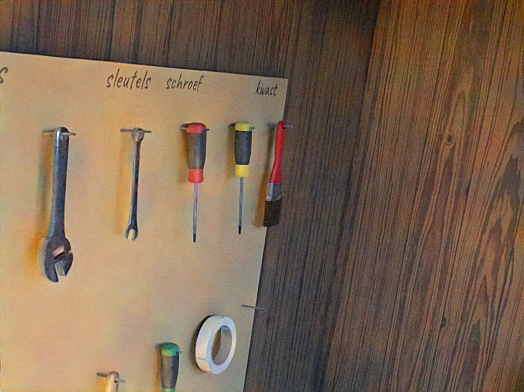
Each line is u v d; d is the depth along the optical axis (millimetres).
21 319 952
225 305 1461
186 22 1158
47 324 999
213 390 1498
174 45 1143
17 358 961
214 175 1308
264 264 1623
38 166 917
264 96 1409
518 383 1812
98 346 1114
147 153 1115
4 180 873
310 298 1927
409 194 1903
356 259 2003
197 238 1304
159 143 1137
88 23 964
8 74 842
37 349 992
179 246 1257
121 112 1038
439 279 1887
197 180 1164
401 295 1946
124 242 1113
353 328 2031
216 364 1366
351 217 1997
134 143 1027
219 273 1408
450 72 1813
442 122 1837
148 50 1089
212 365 1353
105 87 996
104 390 1154
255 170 1445
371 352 2011
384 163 1929
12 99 856
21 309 947
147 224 1157
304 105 1623
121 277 1127
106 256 1082
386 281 1964
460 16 1785
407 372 1962
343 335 2050
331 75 1719
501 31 1739
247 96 1350
